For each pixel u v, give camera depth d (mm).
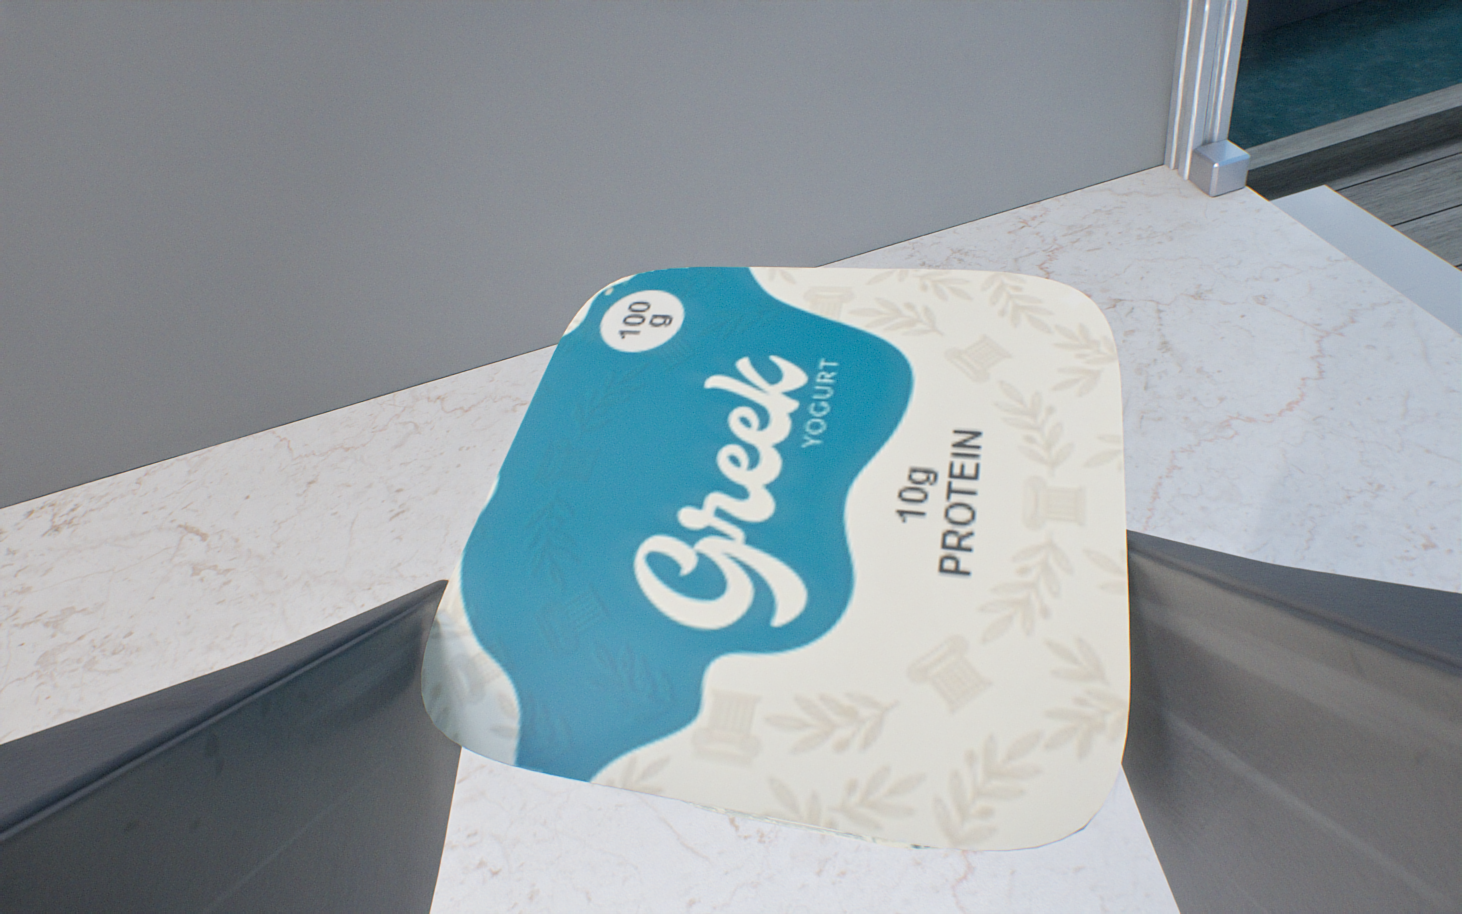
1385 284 370
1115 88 436
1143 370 364
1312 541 292
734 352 105
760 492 92
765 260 460
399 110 383
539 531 94
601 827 274
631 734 79
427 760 87
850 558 85
